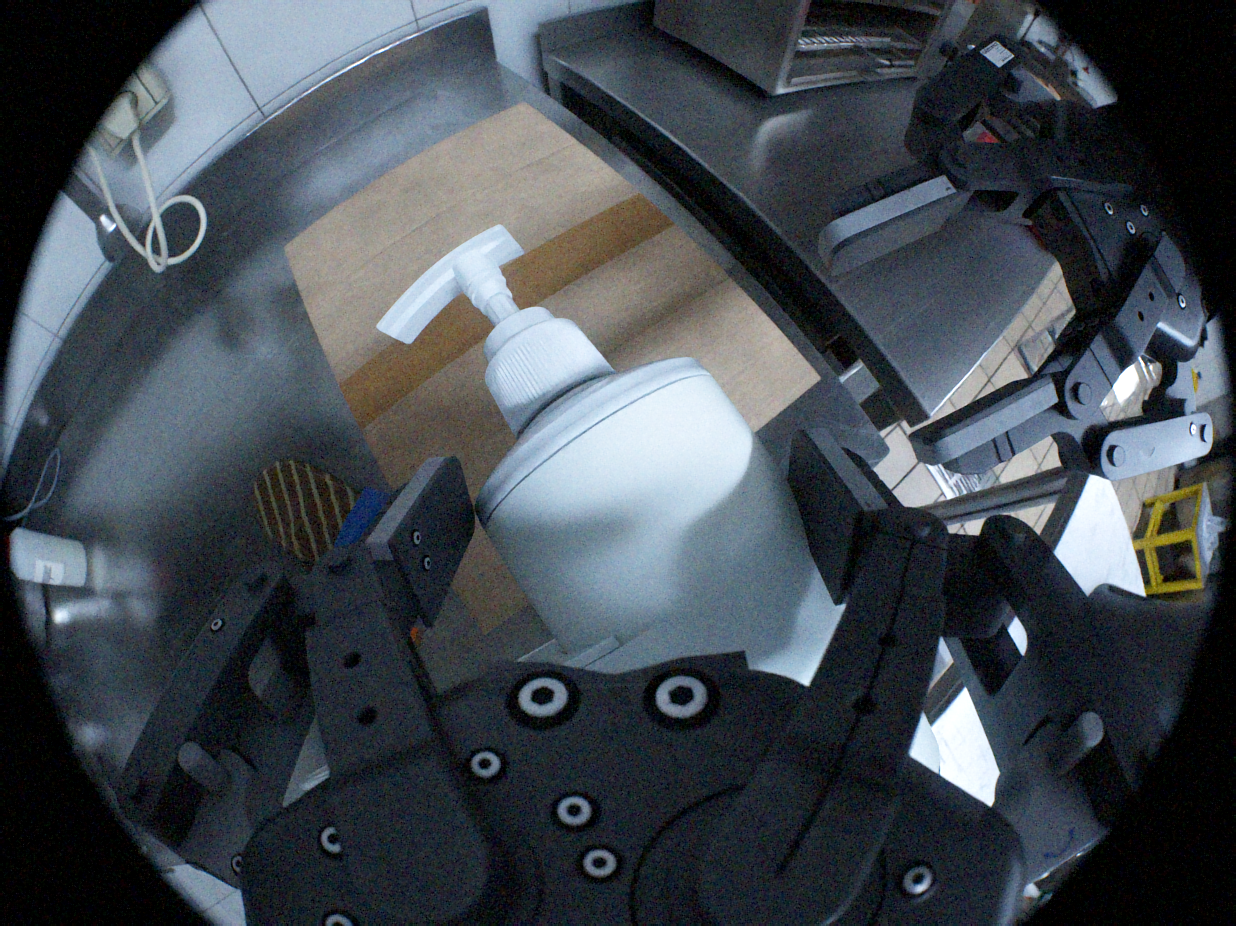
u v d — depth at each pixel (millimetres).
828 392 328
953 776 311
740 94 414
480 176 368
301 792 246
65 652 236
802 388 323
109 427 313
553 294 337
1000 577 52
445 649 282
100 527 285
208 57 182
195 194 304
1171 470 1221
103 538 282
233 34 181
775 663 83
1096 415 68
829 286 351
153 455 307
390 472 304
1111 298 60
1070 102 50
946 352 340
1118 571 356
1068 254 72
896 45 359
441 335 328
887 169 394
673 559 87
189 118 226
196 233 346
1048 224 73
